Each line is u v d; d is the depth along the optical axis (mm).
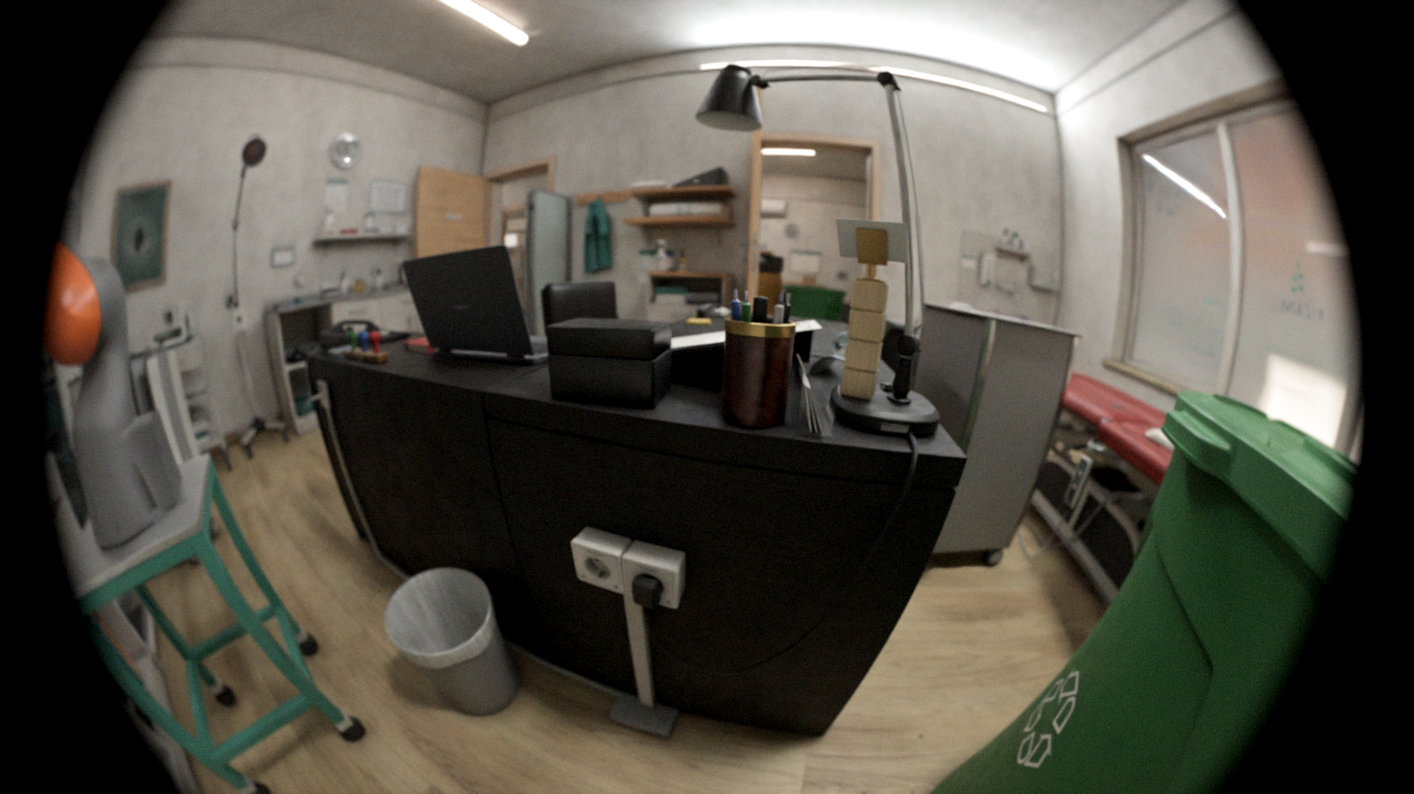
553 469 498
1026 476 900
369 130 1897
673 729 589
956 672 646
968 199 2290
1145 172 1001
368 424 675
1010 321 775
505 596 675
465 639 672
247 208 1075
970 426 882
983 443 895
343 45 1138
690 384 562
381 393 616
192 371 858
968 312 872
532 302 3014
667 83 2654
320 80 1198
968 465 921
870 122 2341
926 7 1352
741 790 444
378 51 1452
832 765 480
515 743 488
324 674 431
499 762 432
